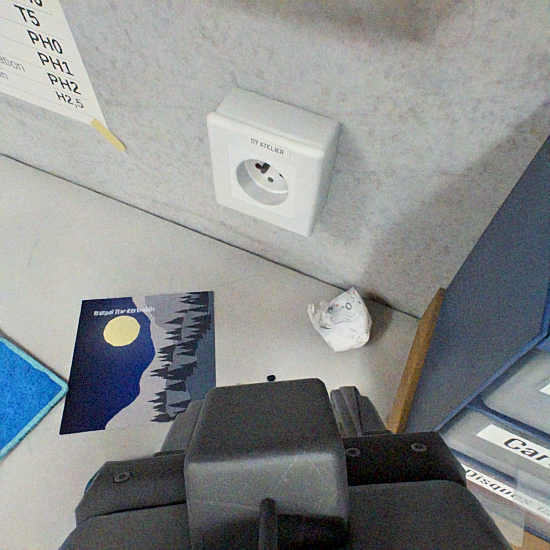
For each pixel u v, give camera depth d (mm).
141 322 419
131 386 386
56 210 485
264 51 293
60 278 441
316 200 319
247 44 295
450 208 325
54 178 508
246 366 400
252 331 419
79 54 361
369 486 113
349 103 295
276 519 93
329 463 92
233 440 96
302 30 273
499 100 258
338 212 374
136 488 122
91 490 123
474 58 248
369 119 298
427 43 251
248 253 466
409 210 342
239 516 93
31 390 379
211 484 92
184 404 380
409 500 107
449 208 326
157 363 398
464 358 231
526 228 218
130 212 488
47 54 376
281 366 402
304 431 97
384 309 437
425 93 271
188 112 360
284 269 457
